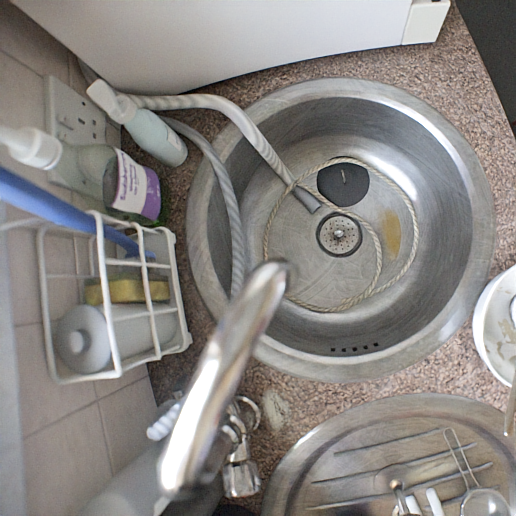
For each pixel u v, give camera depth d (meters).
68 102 0.293
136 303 0.303
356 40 0.381
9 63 0.245
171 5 0.258
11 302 0.194
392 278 0.535
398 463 0.382
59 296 0.253
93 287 0.268
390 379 0.367
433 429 0.387
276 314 0.489
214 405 0.150
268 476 0.352
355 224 0.559
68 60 0.314
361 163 0.540
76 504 0.220
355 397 0.365
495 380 0.366
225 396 0.153
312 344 0.421
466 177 0.397
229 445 0.272
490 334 0.361
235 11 0.287
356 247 0.558
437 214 0.510
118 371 0.221
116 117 0.274
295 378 0.368
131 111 0.282
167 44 0.303
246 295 0.167
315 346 0.413
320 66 0.416
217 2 0.270
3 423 0.174
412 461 0.380
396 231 0.545
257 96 0.410
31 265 0.230
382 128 0.477
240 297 0.168
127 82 0.339
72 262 0.278
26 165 0.242
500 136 0.403
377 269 0.529
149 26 0.273
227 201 0.384
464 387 0.365
